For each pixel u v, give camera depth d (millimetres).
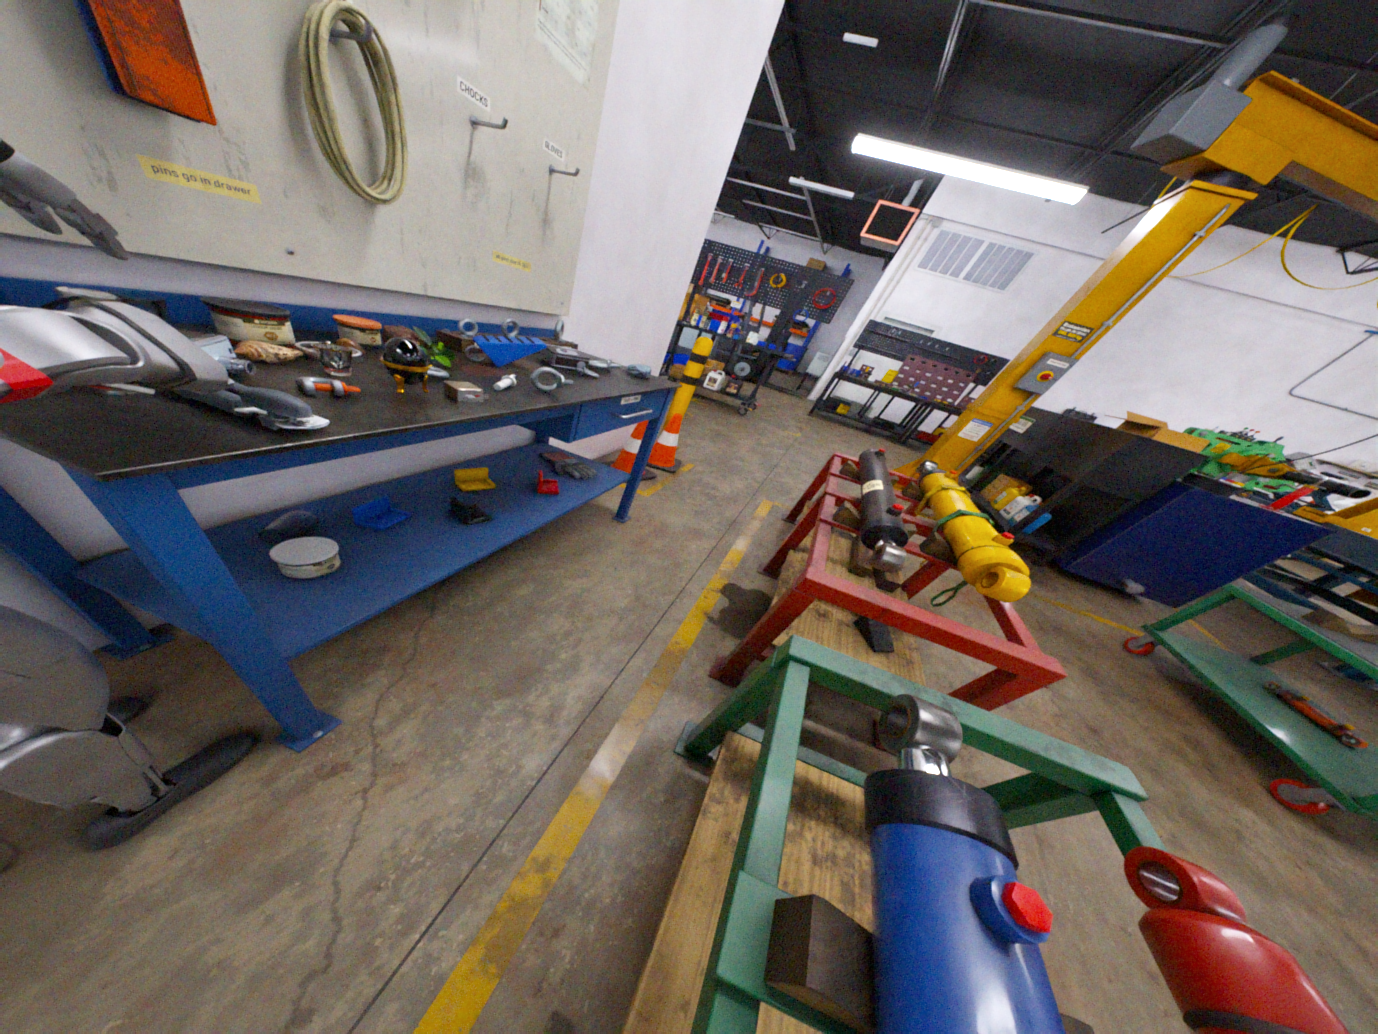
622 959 655
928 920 301
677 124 1430
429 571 931
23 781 461
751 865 402
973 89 4155
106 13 436
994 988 264
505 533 1133
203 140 574
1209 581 2497
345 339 764
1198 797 1314
